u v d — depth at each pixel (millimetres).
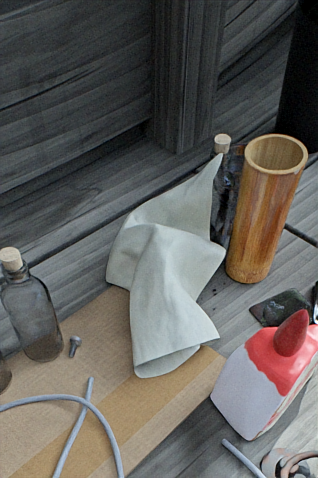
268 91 613
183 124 523
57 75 440
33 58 420
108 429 340
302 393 375
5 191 464
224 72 621
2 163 445
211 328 368
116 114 505
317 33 470
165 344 347
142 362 350
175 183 533
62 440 340
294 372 301
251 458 342
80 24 437
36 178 503
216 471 335
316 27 469
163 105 520
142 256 360
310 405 369
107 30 456
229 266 435
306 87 499
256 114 591
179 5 455
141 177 523
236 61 628
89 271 443
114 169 529
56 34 426
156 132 550
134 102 514
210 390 368
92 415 352
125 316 408
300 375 302
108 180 518
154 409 357
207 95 526
